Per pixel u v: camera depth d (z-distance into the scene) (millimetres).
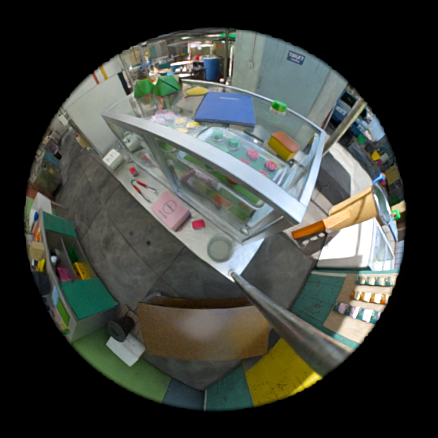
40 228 653
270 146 224
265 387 446
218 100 274
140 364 824
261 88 1124
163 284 1329
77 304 608
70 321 423
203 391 788
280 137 201
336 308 612
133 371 648
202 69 2071
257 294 219
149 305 872
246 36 466
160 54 3323
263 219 313
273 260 1417
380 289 322
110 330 803
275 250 1451
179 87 323
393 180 1543
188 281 1349
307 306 1003
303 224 1545
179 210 600
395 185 1480
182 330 817
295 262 1402
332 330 509
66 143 2503
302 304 1096
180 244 1469
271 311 141
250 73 998
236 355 736
